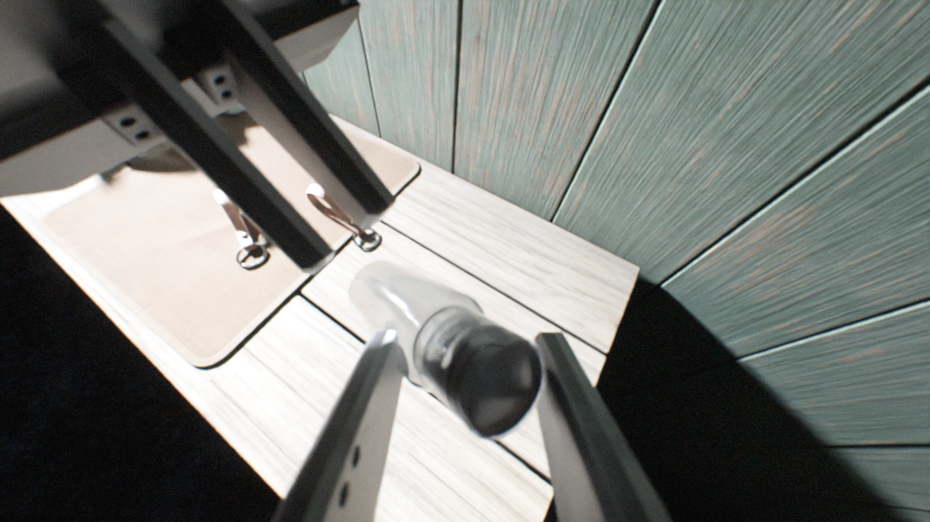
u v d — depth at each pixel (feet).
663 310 1.235
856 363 0.930
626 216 1.031
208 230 1.131
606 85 0.794
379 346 0.283
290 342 0.928
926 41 0.491
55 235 1.090
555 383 0.239
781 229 0.795
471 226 1.208
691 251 0.985
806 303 0.891
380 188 0.268
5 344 3.553
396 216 1.219
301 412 0.827
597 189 1.022
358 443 0.195
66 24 0.180
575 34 0.755
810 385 1.082
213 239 1.110
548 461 0.251
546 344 0.283
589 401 0.215
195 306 0.968
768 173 0.729
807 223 0.754
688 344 1.290
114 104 0.206
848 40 0.533
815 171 0.680
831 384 1.031
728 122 0.705
